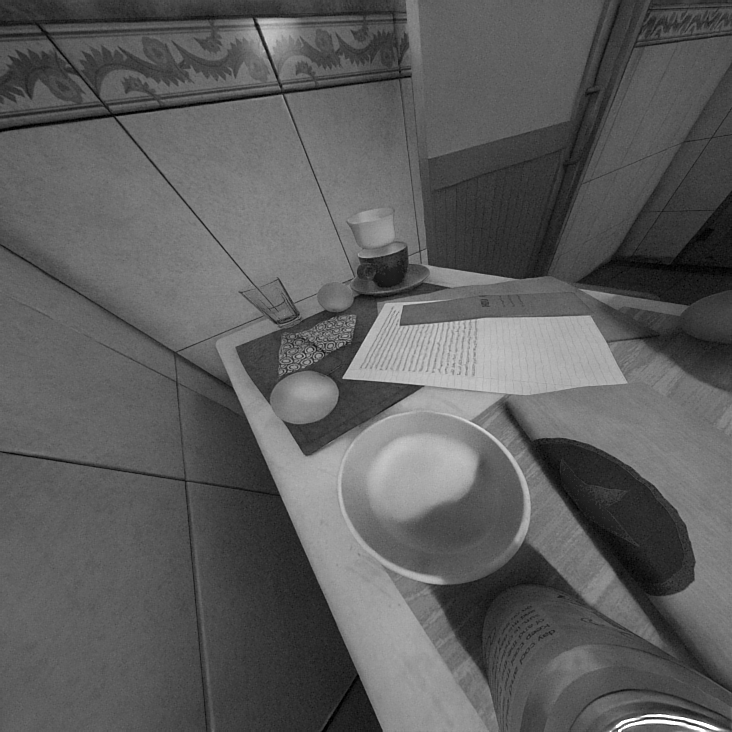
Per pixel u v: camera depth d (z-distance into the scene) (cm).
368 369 29.3
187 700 13.4
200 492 26.4
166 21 28.7
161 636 14.6
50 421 19.3
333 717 19.4
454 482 17.3
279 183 44.2
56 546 14.0
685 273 151.1
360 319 40.2
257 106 37.0
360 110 44.2
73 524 15.4
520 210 97.7
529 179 89.3
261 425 26.5
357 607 13.9
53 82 27.2
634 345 24.4
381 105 45.5
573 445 16.2
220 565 21.5
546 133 79.1
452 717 10.6
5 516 13.3
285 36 34.2
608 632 6.9
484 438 15.5
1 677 9.8
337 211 52.7
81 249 36.1
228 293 50.8
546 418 18.0
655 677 5.4
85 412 22.6
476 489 16.7
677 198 140.5
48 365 23.4
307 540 17.1
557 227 112.5
